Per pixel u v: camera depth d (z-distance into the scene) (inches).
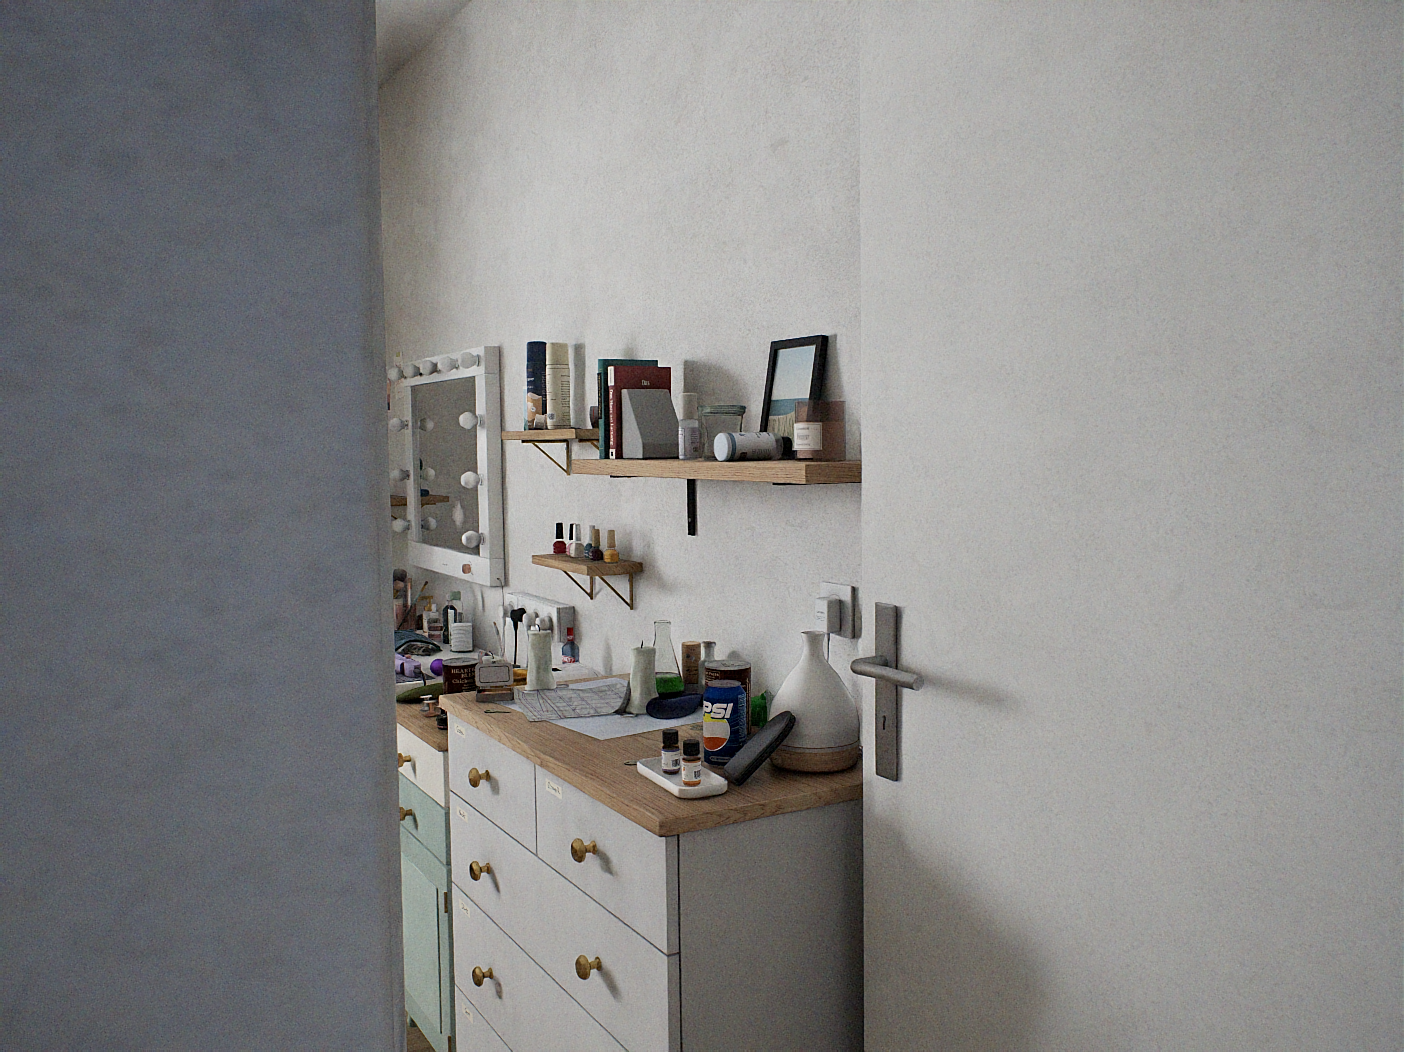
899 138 58.75
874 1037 63.66
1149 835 47.52
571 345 111.93
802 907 65.34
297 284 5.52
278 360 5.49
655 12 95.15
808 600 80.39
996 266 53.43
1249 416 42.90
